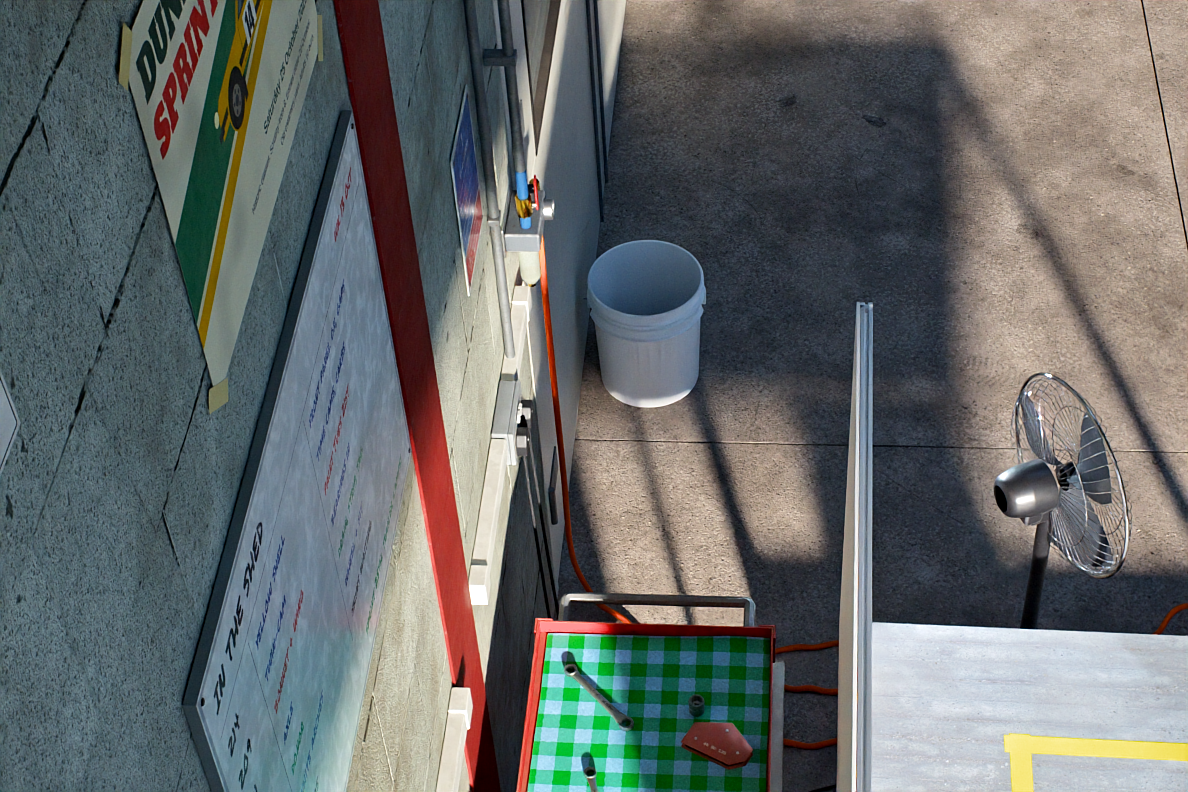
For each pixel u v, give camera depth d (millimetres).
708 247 5917
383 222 2744
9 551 1455
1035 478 3847
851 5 6726
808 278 5803
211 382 1962
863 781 2646
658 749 3621
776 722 3668
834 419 5410
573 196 5235
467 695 3415
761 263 5857
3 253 1433
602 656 3772
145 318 1754
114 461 1680
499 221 3725
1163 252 5806
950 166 6120
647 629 3792
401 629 2975
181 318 1858
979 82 6401
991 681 3766
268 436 2124
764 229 5960
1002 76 6417
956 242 5879
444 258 3292
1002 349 5563
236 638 2014
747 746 3597
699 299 5293
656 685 3719
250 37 2065
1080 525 3934
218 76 1951
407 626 3022
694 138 6275
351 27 2519
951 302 5704
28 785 1502
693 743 3607
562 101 4937
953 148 6179
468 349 3559
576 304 5364
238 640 2022
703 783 3567
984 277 5769
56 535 1548
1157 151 6122
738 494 5240
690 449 5359
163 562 1823
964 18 6644
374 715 2785
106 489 1661
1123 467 5241
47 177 1515
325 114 2423
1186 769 3612
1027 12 6650
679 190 6104
